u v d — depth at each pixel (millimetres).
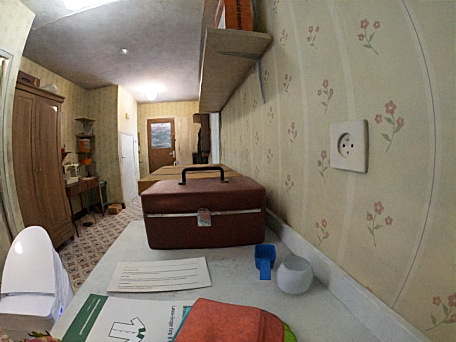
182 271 342
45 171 1429
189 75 3079
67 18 918
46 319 355
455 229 80
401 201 156
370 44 165
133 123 4073
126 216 2928
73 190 1995
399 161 159
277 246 442
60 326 139
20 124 1005
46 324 346
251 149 763
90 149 3062
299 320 206
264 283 306
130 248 428
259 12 508
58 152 1677
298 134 396
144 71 2645
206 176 731
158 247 430
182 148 4658
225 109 1337
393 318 118
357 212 232
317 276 299
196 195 424
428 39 82
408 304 113
